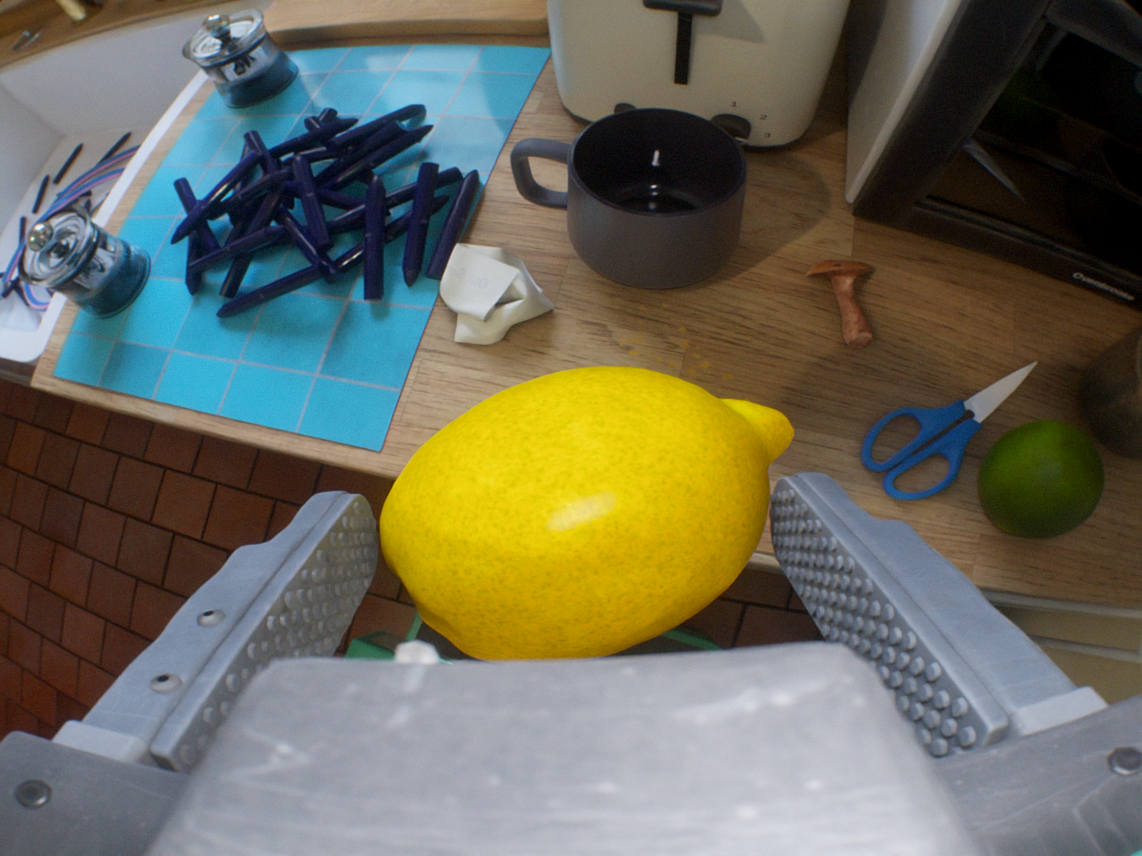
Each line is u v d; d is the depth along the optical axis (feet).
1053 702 0.181
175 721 0.210
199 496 4.326
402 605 4.064
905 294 1.159
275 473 4.311
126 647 4.136
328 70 1.403
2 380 4.758
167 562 4.260
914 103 0.752
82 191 2.314
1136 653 1.270
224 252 1.178
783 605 3.879
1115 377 0.906
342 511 0.436
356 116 1.350
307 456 1.188
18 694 4.114
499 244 1.242
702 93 1.049
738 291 1.185
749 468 0.464
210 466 4.364
